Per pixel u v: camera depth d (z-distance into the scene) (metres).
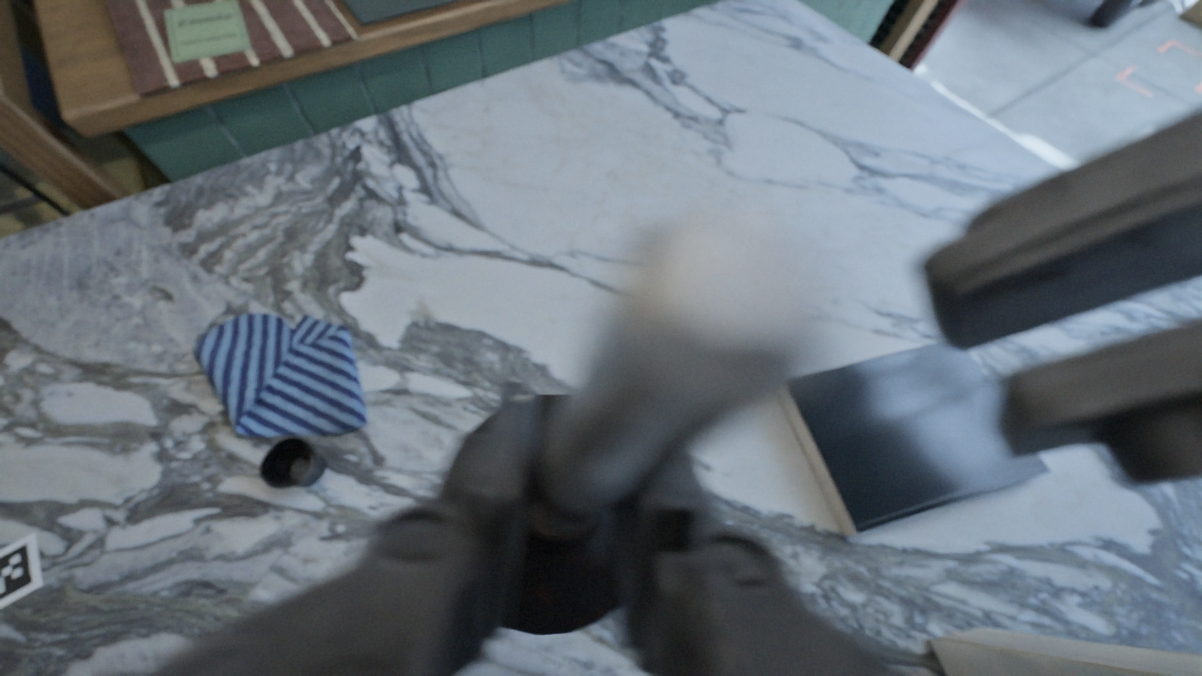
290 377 0.421
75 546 0.349
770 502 0.401
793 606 0.052
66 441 0.386
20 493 0.364
